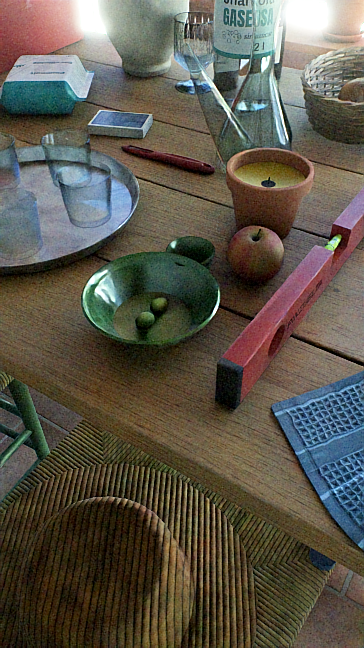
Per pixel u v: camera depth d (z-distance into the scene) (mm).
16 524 695
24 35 1086
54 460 781
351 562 389
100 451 792
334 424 451
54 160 797
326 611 1029
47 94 885
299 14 4019
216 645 592
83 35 1230
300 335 531
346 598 1047
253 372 465
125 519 608
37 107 900
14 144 846
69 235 655
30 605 548
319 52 1793
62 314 559
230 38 825
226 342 526
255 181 625
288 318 494
